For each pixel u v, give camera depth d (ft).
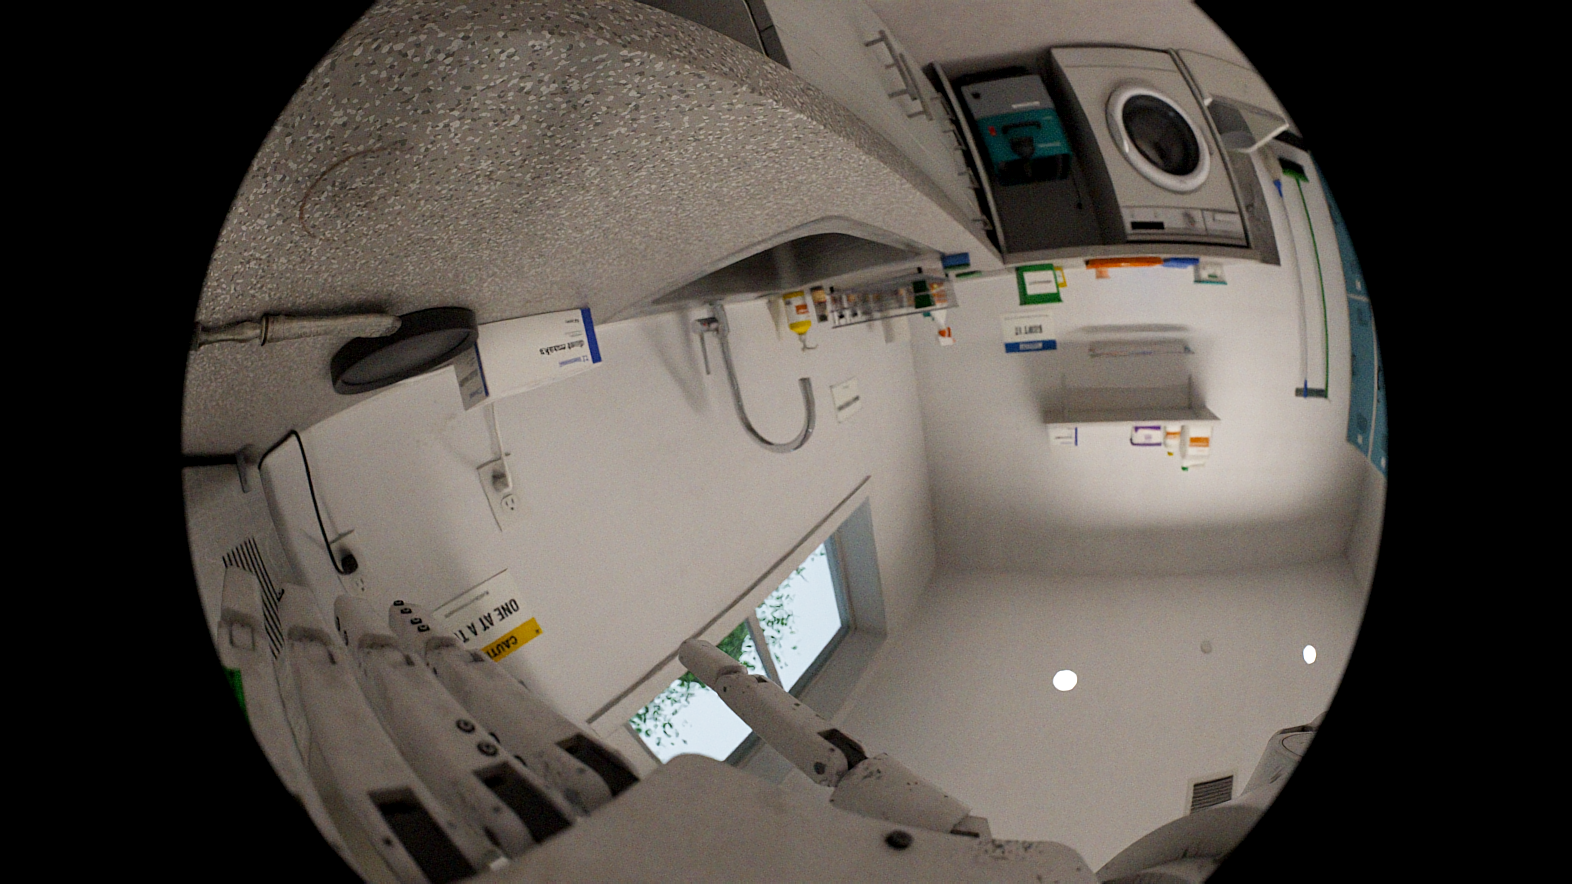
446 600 1.445
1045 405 5.606
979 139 4.481
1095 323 4.620
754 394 3.477
